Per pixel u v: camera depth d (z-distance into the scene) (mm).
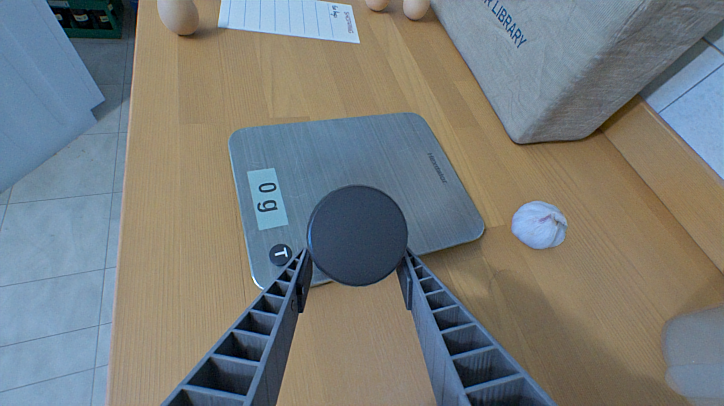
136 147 291
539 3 347
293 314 112
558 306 298
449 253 303
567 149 428
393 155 330
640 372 281
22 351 894
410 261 132
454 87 448
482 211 339
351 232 120
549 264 322
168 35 379
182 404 70
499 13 406
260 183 278
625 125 438
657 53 317
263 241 251
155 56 356
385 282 274
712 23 295
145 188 273
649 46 305
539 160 404
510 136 402
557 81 328
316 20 461
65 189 1157
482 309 280
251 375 77
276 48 409
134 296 228
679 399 275
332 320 248
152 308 227
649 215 394
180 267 245
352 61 429
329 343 239
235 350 90
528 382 71
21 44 979
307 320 244
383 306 263
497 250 317
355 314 255
